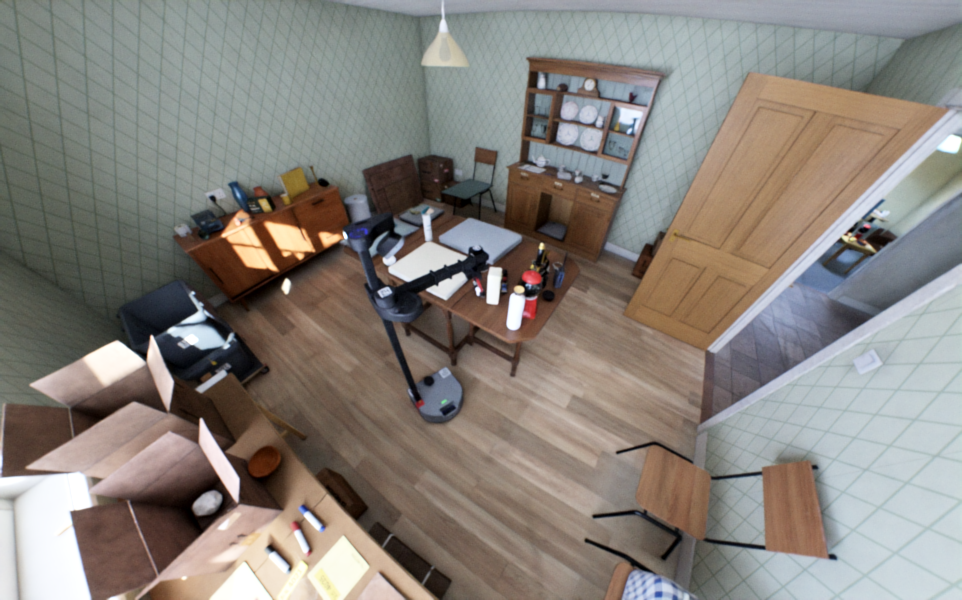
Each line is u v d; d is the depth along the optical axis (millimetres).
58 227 1362
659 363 2256
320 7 1990
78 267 1499
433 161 3727
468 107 3222
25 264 1302
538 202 3143
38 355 943
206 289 2268
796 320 2793
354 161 3047
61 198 1330
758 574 858
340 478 1422
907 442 638
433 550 1292
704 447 1632
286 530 762
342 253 3119
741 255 1724
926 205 3806
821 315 2900
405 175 3731
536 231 3461
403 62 2893
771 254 1606
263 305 2454
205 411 906
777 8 1254
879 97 960
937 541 496
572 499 1511
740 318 2032
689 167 2376
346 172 3030
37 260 1336
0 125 1068
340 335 2268
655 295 2312
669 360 2283
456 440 1739
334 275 2826
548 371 2157
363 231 841
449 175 3979
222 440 878
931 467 566
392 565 733
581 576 1237
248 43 1745
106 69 1271
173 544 602
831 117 1081
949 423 569
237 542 668
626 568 955
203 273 2196
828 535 716
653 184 2670
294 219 2387
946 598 444
